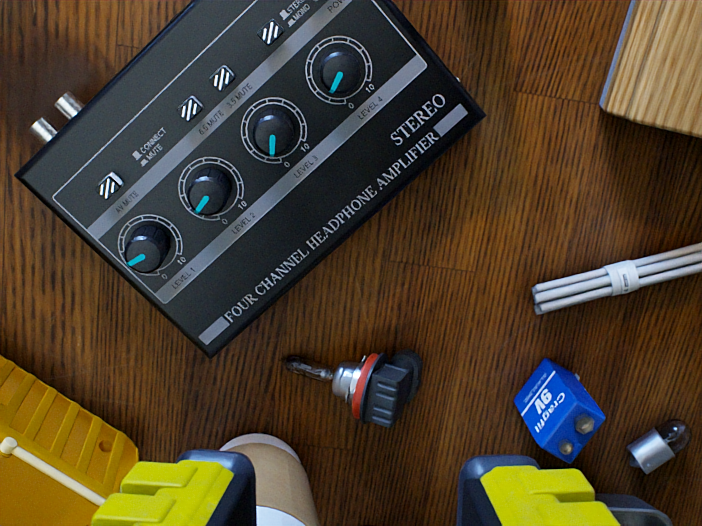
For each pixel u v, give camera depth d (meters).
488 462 0.139
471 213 0.369
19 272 0.362
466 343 0.388
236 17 0.305
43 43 0.334
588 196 0.370
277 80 0.313
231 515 0.127
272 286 0.338
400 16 0.310
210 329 0.342
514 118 0.357
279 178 0.325
